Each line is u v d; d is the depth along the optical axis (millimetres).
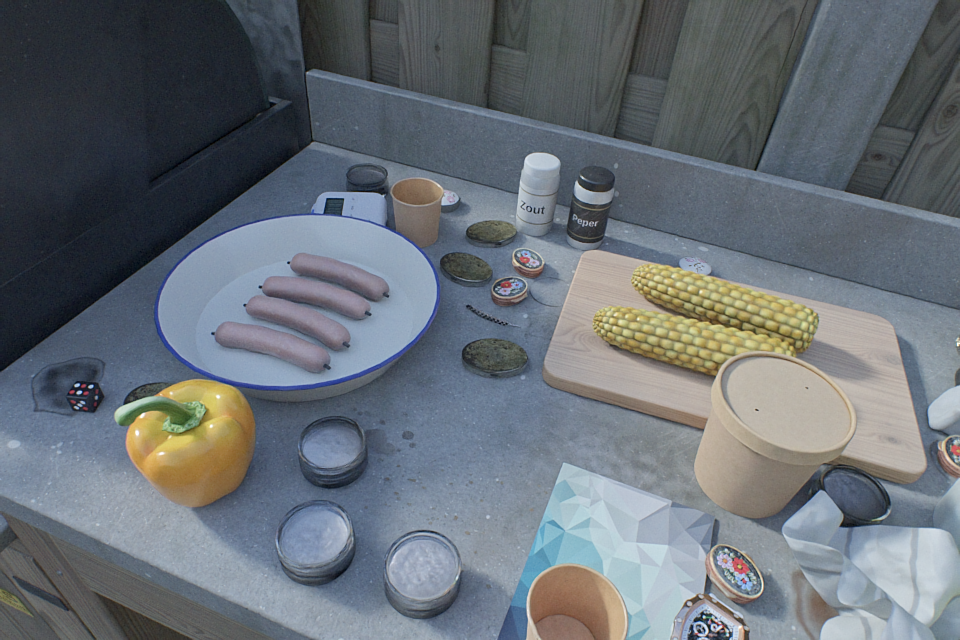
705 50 756
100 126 627
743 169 762
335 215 730
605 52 799
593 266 740
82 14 576
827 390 503
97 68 606
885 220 724
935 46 700
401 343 646
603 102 838
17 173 564
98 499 504
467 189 881
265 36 879
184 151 760
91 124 617
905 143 753
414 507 517
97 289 682
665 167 781
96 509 498
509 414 594
